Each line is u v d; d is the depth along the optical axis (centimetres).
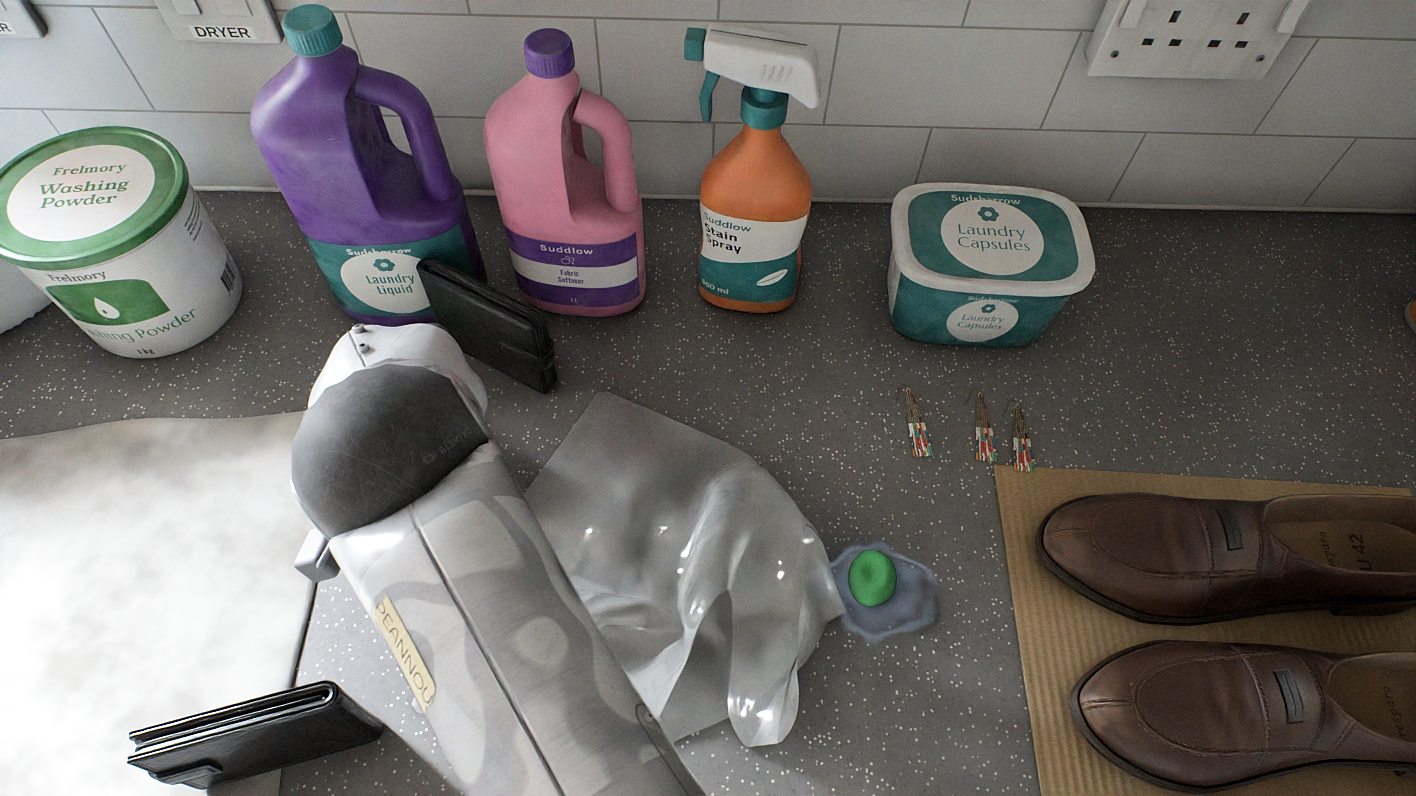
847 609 63.9
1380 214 88.2
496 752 25.8
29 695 58.6
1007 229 72.8
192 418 70.4
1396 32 71.5
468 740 26.3
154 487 67.1
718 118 78.2
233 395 71.9
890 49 72.4
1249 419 74.2
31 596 62.2
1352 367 77.6
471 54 72.4
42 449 68.4
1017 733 59.6
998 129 79.5
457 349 47.0
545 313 77.6
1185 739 55.8
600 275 72.4
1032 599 64.5
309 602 62.6
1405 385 76.7
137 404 71.1
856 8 69.3
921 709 60.3
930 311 73.3
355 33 70.6
